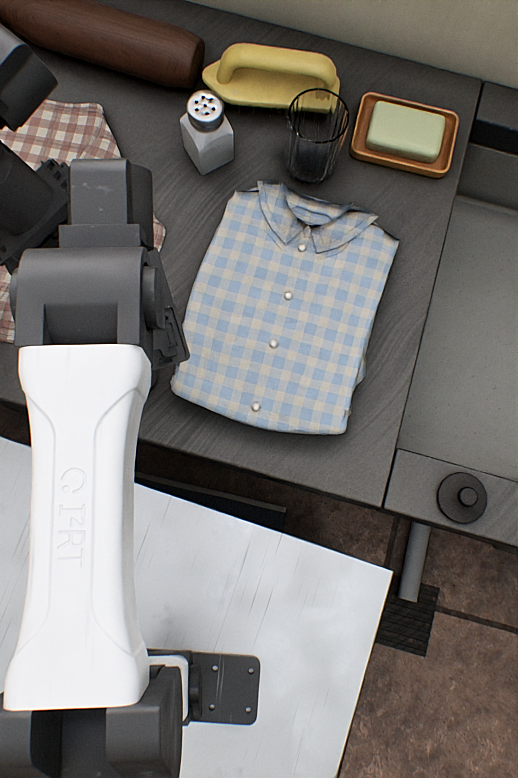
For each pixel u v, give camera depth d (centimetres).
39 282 37.0
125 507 36.6
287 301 76.1
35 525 34.8
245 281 76.4
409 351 78.1
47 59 84.7
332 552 80.1
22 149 81.9
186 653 63.5
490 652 141.8
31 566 34.5
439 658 141.2
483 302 98.9
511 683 140.6
